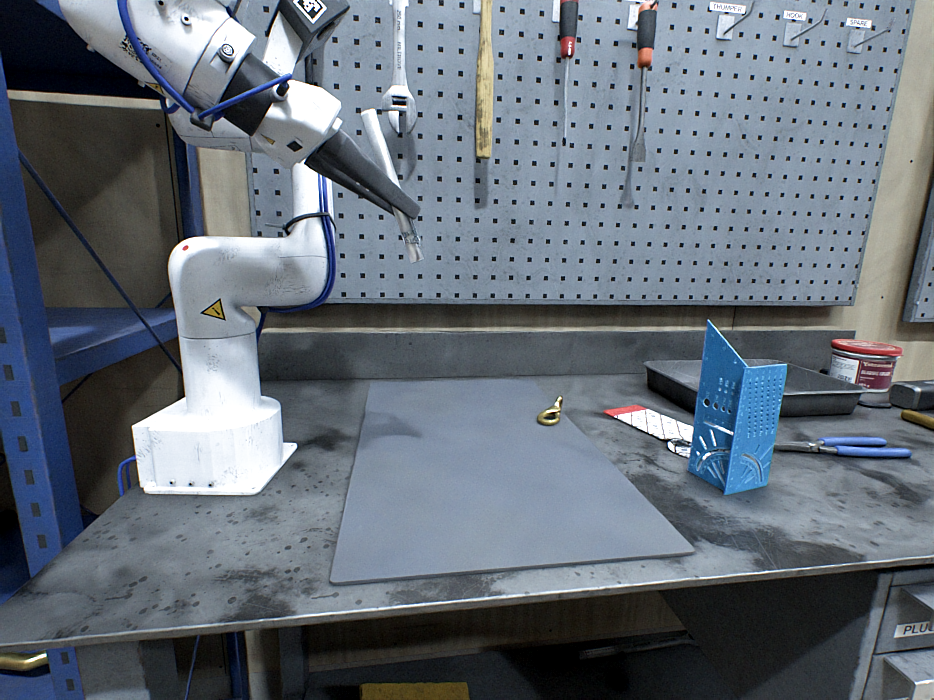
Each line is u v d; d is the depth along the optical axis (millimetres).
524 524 467
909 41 1022
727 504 520
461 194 908
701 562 422
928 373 1228
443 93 864
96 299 885
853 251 1069
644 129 935
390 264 916
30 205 836
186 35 313
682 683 1070
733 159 977
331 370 952
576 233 960
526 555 420
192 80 326
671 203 977
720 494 541
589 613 1227
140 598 363
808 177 1012
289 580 387
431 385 921
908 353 1204
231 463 517
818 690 576
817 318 1139
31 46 661
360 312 967
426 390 889
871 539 462
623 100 917
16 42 648
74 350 533
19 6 546
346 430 698
